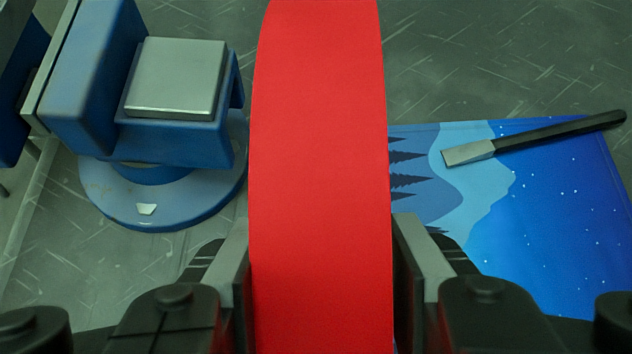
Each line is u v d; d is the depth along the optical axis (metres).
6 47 0.344
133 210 0.416
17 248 0.420
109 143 0.338
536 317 0.055
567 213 0.437
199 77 0.345
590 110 0.495
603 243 0.424
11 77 0.363
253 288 0.078
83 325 0.390
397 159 0.462
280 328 0.079
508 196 0.444
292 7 0.100
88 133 0.314
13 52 0.364
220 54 0.355
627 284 0.407
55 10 1.775
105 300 0.399
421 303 0.070
